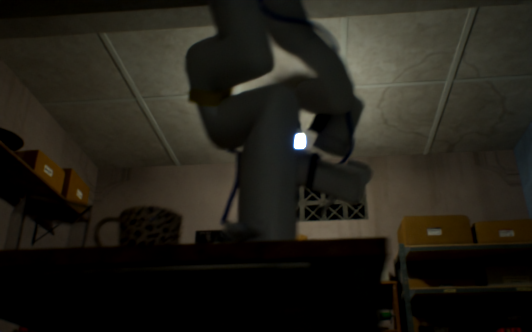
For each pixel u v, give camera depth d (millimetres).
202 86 944
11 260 782
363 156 5505
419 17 3688
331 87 1060
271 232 808
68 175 4359
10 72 4199
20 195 4140
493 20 3719
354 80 4332
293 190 866
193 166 5650
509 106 4683
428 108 4705
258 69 913
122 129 5012
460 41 3901
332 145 1147
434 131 5045
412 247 4549
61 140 4961
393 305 4703
